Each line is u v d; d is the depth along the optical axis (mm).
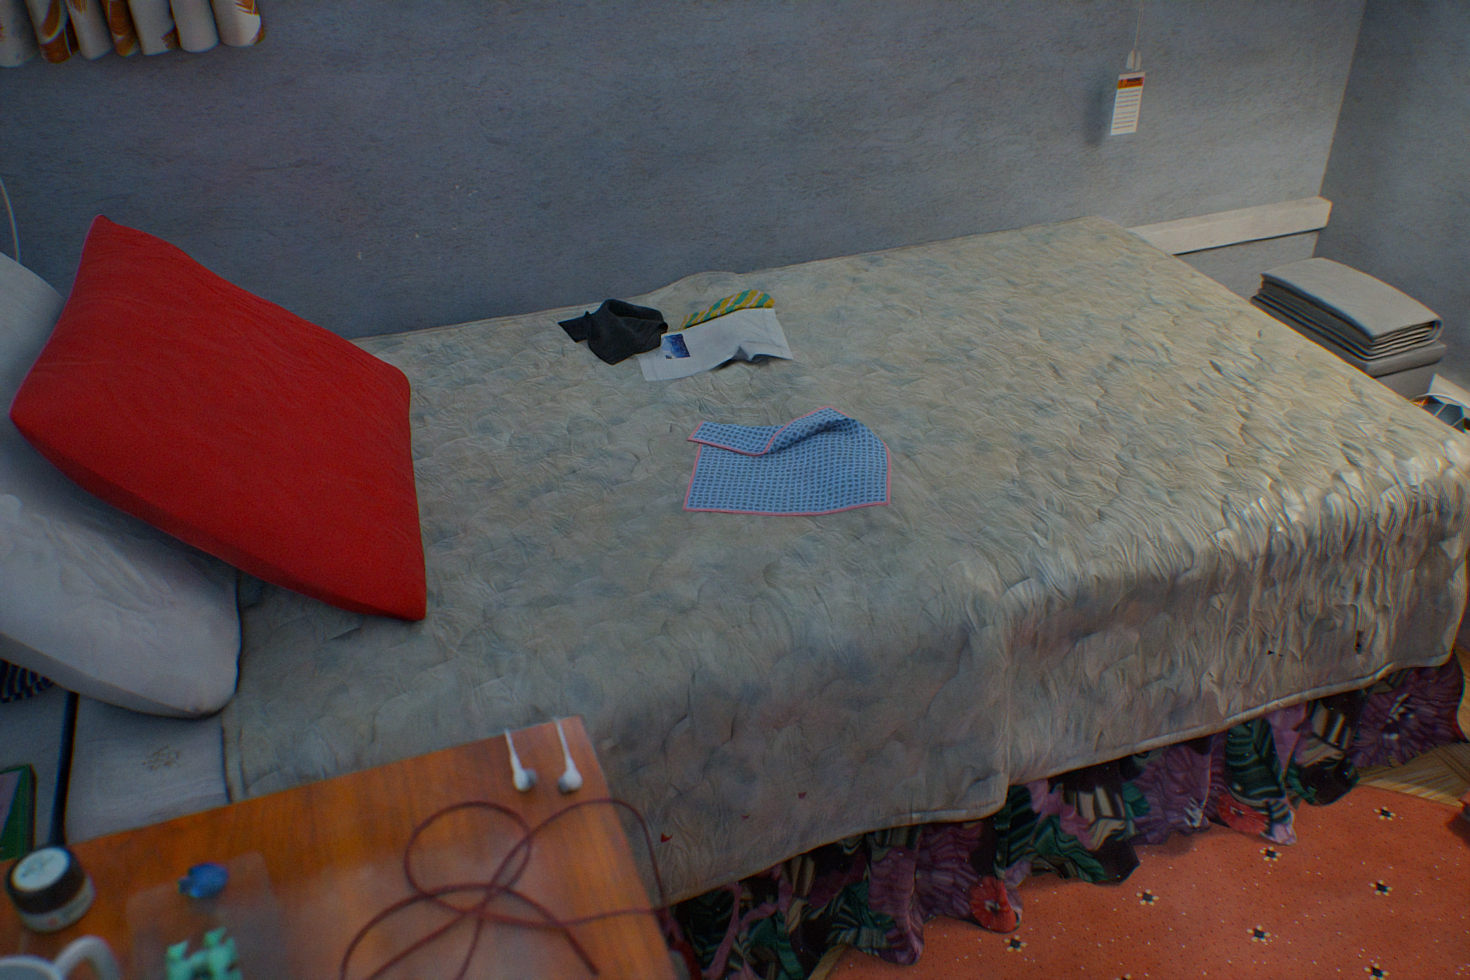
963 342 2046
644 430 1831
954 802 1560
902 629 1470
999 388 1917
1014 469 1729
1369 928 1679
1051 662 1588
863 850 1661
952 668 1490
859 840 1595
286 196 2025
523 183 2150
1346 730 1837
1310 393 1890
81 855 897
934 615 1474
